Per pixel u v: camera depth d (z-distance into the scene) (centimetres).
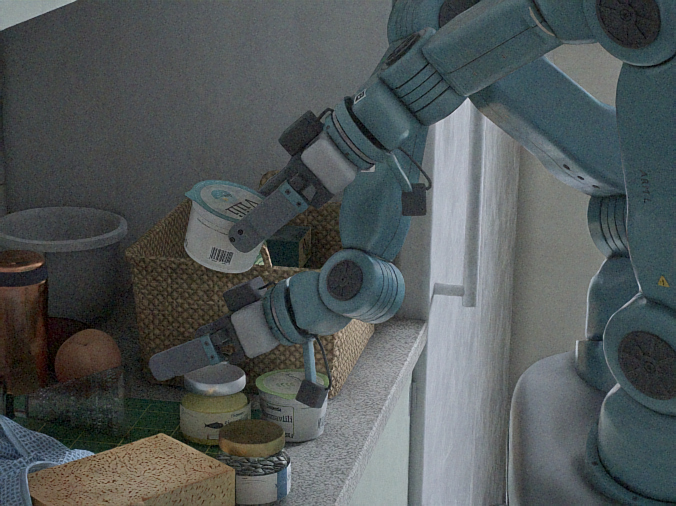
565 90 174.4
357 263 165.0
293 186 152.6
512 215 337.5
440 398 248.6
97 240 218.4
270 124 226.4
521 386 181.2
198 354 170.1
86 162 233.7
